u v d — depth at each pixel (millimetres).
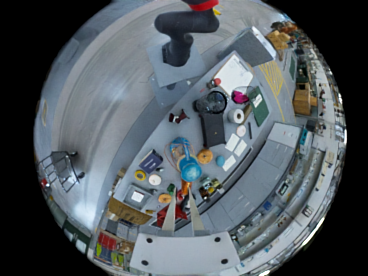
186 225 1874
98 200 1275
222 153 601
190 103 481
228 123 560
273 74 1559
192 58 513
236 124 576
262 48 553
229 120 557
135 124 1204
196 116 504
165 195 557
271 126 1874
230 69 473
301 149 1035
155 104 1209
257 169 1614
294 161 1126
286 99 1896
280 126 1638
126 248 553
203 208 1951
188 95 468
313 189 501
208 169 606
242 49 768
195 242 55
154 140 483
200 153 540
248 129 612
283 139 1434
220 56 1137
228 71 474
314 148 879
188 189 181
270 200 1182
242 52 818
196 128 520
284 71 1664
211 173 621
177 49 337
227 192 1833
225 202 1688
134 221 885
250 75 512
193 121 507
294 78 1920
